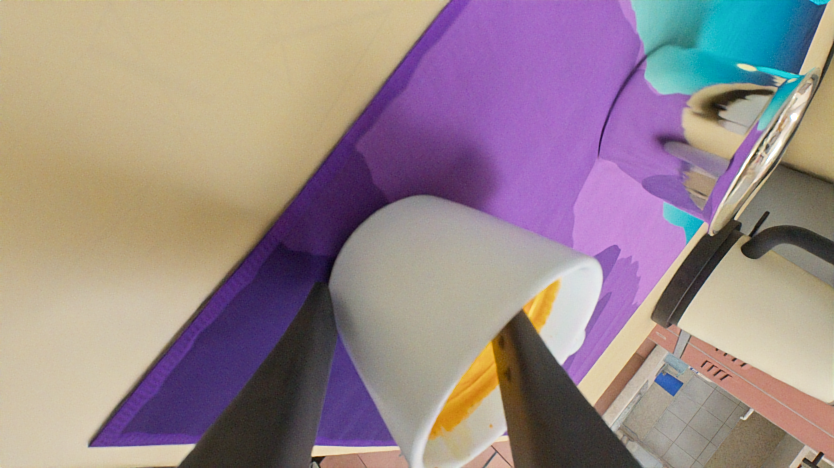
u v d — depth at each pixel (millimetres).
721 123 147
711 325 539
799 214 705
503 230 97
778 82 144
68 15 56
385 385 88
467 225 98
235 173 84
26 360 75
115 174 70
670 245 422
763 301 500
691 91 155
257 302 103
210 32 68
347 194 104
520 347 80
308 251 105
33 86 57
